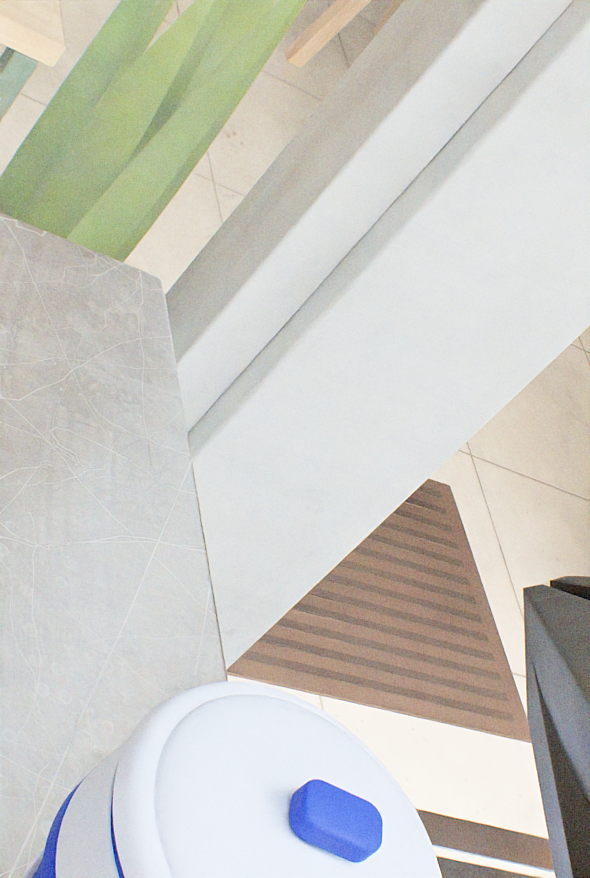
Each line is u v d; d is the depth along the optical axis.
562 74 0.896
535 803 1.931
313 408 1.071
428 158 0.954
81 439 0.588
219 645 0.563
